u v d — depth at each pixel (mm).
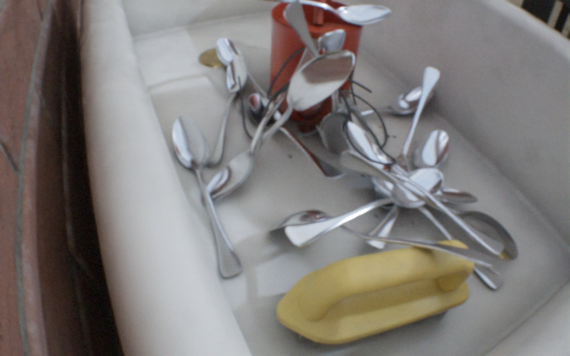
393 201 348
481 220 358
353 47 416
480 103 432
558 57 314
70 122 355
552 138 352
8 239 132
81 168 354
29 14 245
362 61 597
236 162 402
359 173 423
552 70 326
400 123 490
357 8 419
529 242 368
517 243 367
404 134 475
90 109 196
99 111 185
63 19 441
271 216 375
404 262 250
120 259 131
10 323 107
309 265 340
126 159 161
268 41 625
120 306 124
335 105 350
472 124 455
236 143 445
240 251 346
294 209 383
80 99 478
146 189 151
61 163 286
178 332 112
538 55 336
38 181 200
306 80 268
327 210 384
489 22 378
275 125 349
